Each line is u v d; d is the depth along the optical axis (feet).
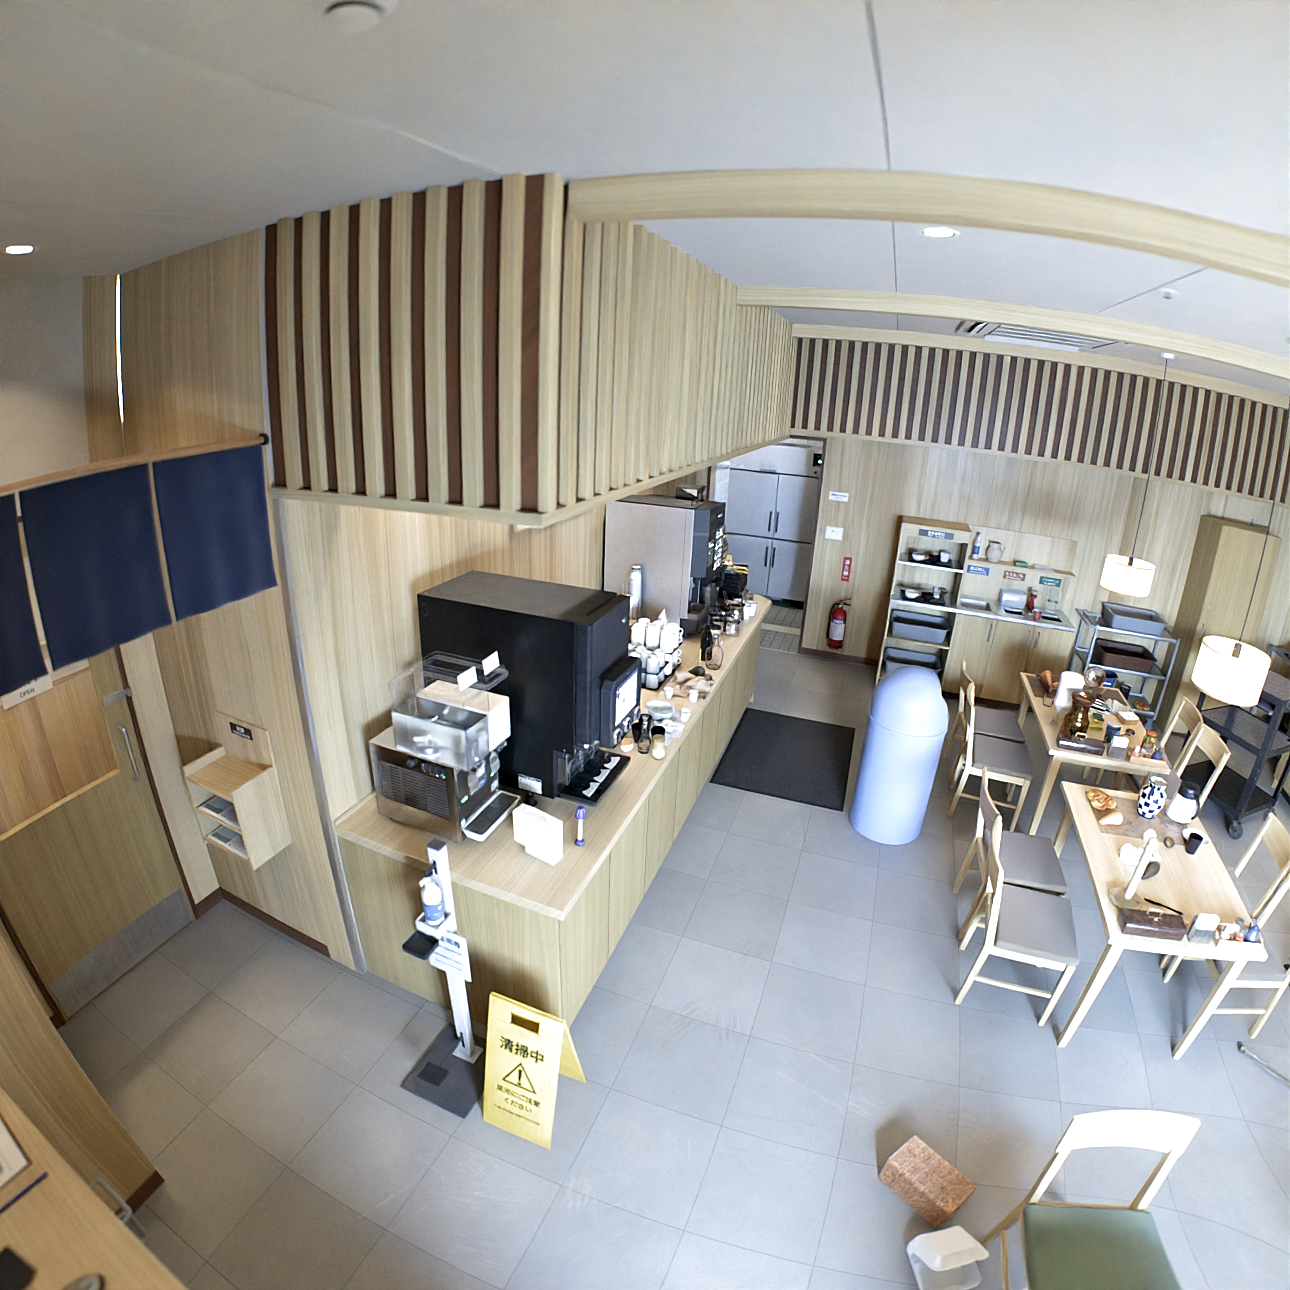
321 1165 6.158
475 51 2.571
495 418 5.425
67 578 4.645
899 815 12.414
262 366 6.220
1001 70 2.306
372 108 3.159
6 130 2.406
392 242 5.147
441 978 8.471
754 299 9.920
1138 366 12.612
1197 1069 7.138
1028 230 3.990
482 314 5.174
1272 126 2.054
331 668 7.835
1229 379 11.628
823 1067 8.054
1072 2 1.636
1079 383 16.479
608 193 4.739
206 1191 5.400
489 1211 5.995
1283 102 1.901
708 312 8.813
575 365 5.522
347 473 6.050
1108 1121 4.641
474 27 2.323
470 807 8.095
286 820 8.406
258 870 9.251
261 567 6.746
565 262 5.178
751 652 16.831
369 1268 5.066
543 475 5.432
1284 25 1.580
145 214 4.429
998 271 6.721
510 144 3.967
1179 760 12.618
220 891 10.015
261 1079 7.101
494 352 5.242
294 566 7.035
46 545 4.411
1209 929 6.710
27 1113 4.050
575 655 7.922
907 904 11.070
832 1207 6.161
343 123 3.331
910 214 4.130
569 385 5.505
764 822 13.282
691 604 15.403
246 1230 5.113
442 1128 6.943
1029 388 16.953
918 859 12.234
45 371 6.123
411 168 4.377
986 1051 8.123
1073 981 9.178
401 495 5.897
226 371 6.428
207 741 8.656
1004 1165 6.408
